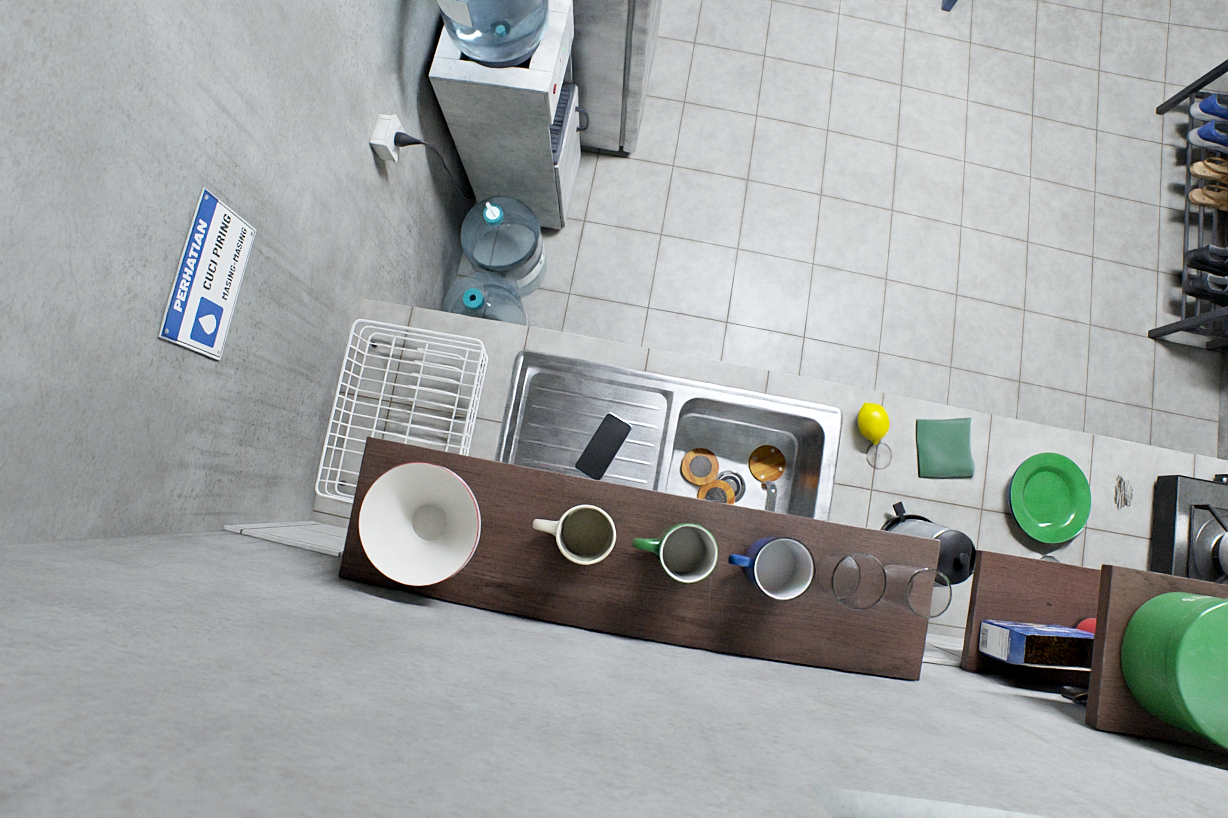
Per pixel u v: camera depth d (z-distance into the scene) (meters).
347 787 0.352
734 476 1.773
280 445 1.356
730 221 2.544
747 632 0.964
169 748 0.347
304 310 1.355
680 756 0.506
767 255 2.526
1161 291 2.518
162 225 0.871
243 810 0.304
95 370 0.797
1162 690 0.742
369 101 1.444
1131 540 1.572
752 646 0.961
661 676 0.764
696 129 2.598
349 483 1.587
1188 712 0.713
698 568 0.944
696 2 2.685
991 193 2.571
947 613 1.548
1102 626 0.817
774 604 0.969
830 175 2.575
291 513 1.460
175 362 0.960
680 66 2.639
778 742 0.579
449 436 1.583
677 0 2.686
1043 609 1.122
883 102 2.624
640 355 1.633
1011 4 2.700
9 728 0.331
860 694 0.823
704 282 2.509
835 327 2.488
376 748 0.413
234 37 0.931
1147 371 2.471
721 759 0.513
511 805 0.373
